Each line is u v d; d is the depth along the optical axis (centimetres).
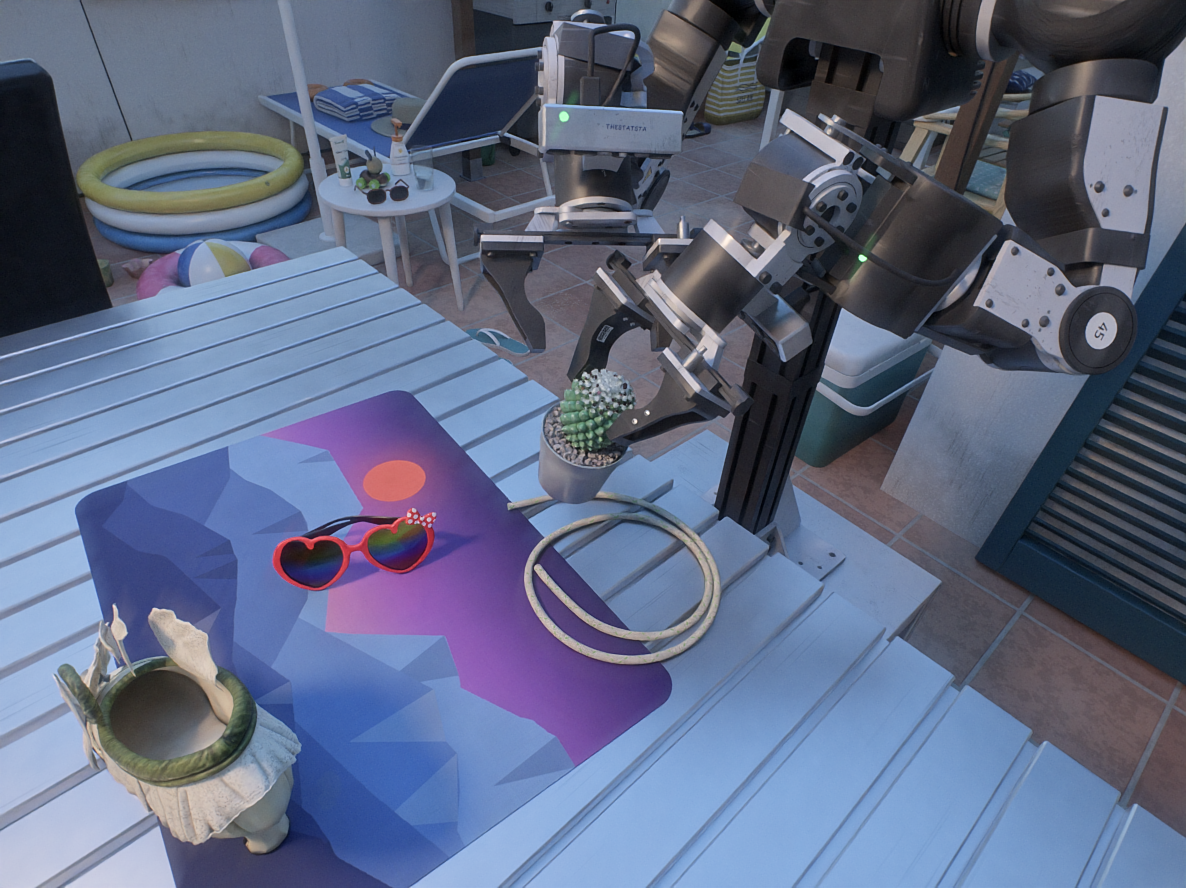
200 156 313.4
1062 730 131.5
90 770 44.4
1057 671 141.5
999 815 44.7
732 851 42.0
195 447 69.1
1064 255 45.9
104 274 242.5
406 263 249.5
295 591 55.2
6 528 59.0
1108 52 42.1
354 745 45.9
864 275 43.8
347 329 87.5
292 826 41.9
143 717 45.5
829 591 94.6
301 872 40.0
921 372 227.4
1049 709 134.8
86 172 265.5
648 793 44.5
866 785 45.5
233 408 73.2
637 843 42.1
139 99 302.9
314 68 344.0
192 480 64.4
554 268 274.0
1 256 96.6
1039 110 45.7
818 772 46.0
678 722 48.5
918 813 44.3
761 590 57.7
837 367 167.6
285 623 52.9
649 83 64.9
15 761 44.1
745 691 50.4
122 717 45.6
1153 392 121.7
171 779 31.5
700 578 58.3
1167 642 137.1
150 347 81.3
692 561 59.8
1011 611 152.9
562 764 45.5
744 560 60.1
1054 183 44.5
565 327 239.0
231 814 31.8
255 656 50.6
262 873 39.8
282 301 91.9
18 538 58.2
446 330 87.4
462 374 81.2
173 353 80.6
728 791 44.8
